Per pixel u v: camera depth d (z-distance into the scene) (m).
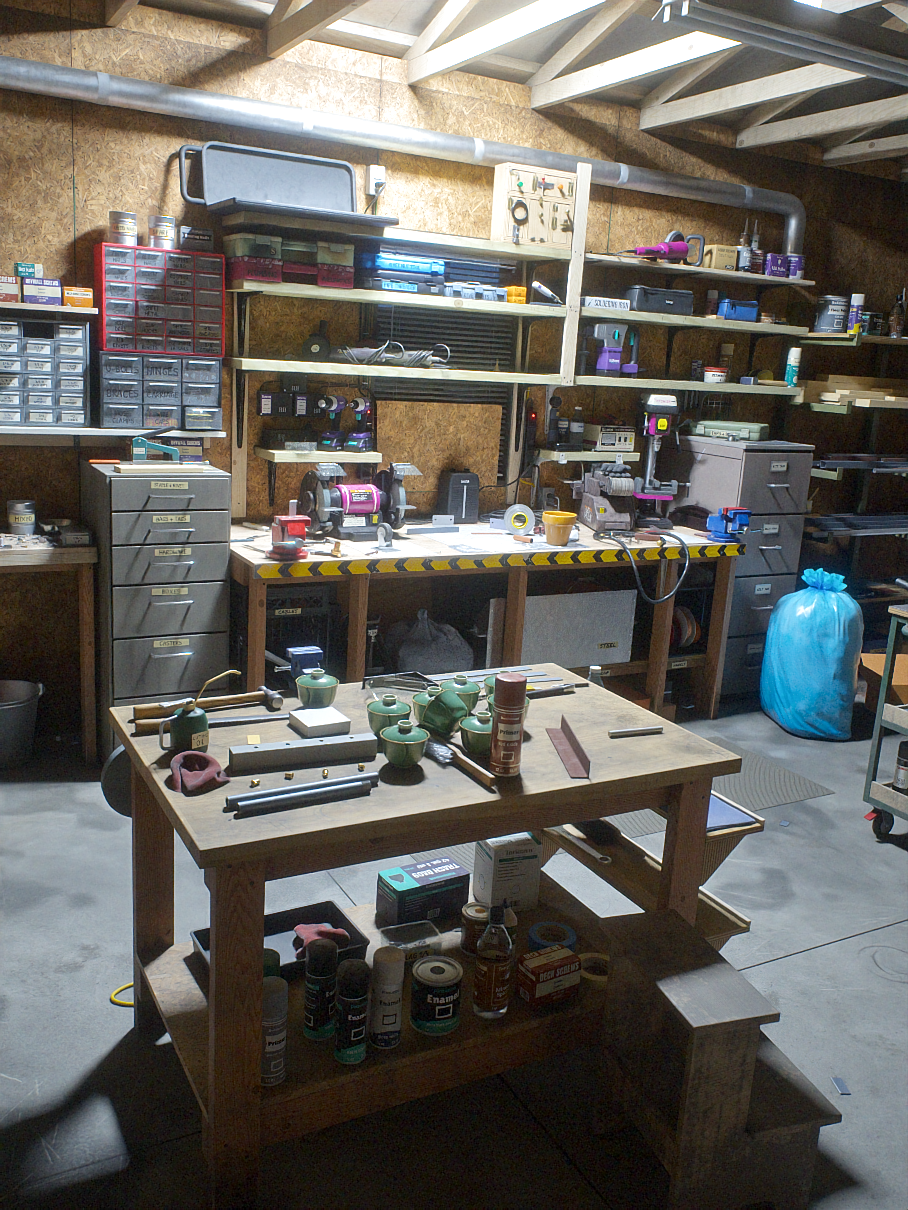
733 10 2.989
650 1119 2.048
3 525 4.058
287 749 2.108
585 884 3.377
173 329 4.043
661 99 4.848
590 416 5.241
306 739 2.157
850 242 5.799
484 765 2.181
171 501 3.786
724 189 5.158
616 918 2.201
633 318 4.884
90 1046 2.465
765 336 5.539
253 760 2.083
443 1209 2.060
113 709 2.369
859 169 5.709
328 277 4.124
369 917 2.680
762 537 5.137
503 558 4.223
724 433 5.249
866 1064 2.576
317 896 3.201
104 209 3.972
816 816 4.009
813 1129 2.047
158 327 4.105
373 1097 2.140
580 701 2.629
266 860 1.897
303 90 4.219
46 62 3.770
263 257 3.991
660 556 4.612
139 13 3.876
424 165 4.532
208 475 3.841
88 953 2.833
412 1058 2.166
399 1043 2.200
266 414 4.406
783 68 4.876
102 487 3.741
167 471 3.799
